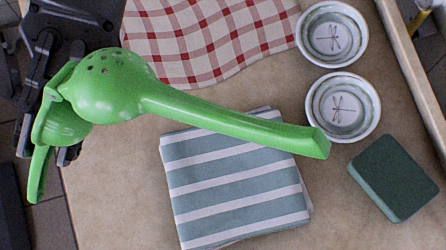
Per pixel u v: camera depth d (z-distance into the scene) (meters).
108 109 0.393
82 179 0.771
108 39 0.496
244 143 0.757
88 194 0.766
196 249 0.722
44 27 0.499
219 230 0.728
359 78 0.781
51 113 0.442
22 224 1.607
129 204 0.762
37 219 1.634
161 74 0.806
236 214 0.734
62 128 0.445
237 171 0.749
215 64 0.810
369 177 0.738
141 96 0.397
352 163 0.743
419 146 0.781
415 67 0.777
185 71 0.807
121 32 0.589
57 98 0.426
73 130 0.450
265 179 0.744
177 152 0.749
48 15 0.498
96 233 0.753
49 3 0.474
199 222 0.730
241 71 0.809
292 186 0.740
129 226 0.755
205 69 0.808
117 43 0.499
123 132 0.787
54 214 1.637
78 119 0.449
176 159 0.747
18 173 1.667
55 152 1.682
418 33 0.854
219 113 0.390
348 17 0.814
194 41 0.819
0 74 0.502
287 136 0.376
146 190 0.767
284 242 0.749
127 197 0.765
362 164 0.742
